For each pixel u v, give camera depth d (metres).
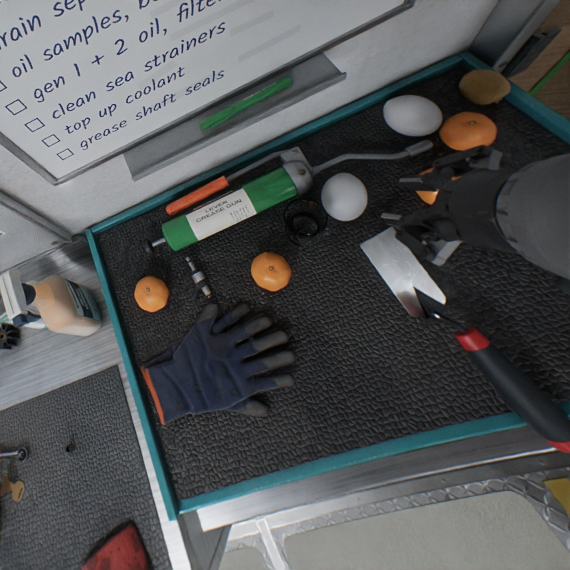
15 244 0.745
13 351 0.862
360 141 0.693
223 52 0.502
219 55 0.505
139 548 0.624
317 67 0.545
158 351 0.670
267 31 0.495
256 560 1.216
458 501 1.125
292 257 0.654
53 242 0.783
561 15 1.030
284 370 0.591
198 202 0.760
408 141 0.664
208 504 0.563
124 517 0.656
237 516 0.571
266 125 0.698
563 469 1.093
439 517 1.125
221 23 0.462
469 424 0.504
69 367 0.799
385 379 0.545
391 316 0.571
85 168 0.616
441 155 0.637
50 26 0.398
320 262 0.635
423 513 1.137
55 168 0.601
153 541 0.629
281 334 0.592
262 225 0.695
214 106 0.583
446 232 0.404
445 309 0.553
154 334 0.685
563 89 1.255
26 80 0.446
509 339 0.520
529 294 0.532
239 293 0.661
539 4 0.554
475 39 0.664
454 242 0.404
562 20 1.043
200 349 0.628
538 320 0.519
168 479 0.586
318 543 1.183
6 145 0.518
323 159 0.704
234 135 0.694
